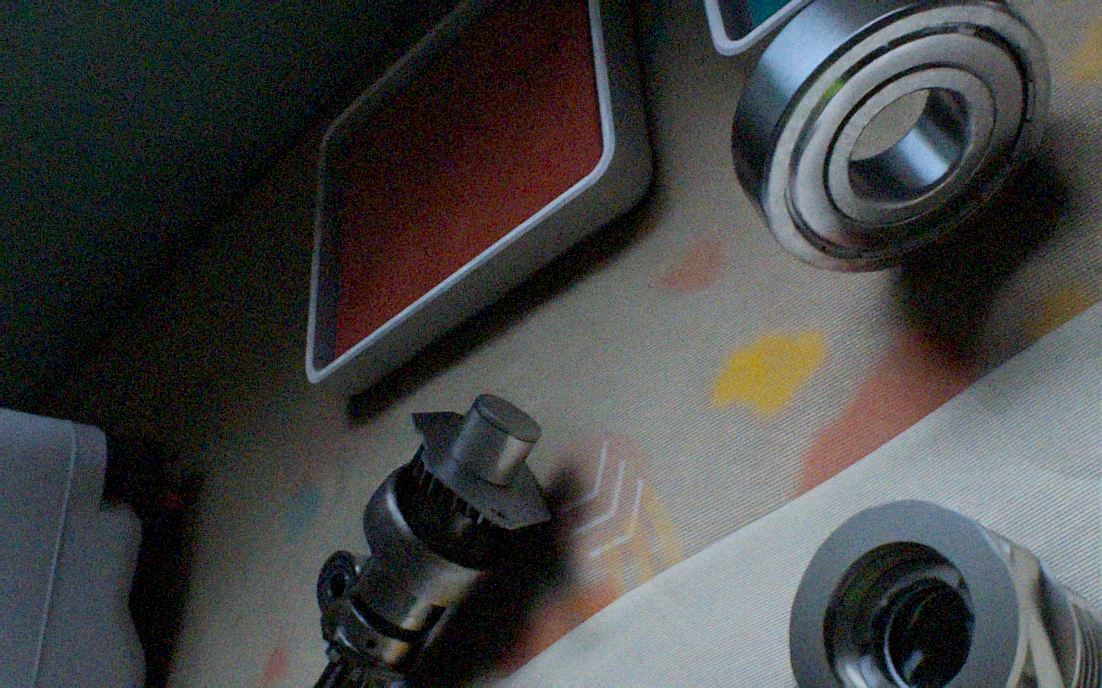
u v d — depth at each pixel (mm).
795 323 274
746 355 282
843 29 206
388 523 298
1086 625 187
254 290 511
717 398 285
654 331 310
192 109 526
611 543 295
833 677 182
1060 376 219
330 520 399
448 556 302
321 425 426
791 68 211
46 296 623
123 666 432
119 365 608
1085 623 187
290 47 503
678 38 345
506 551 313
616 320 323
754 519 264
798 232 232
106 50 494
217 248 561
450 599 302
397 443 384
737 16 312
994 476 223
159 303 595
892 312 255
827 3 212
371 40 504
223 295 535
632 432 303
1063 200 232
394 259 398
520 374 347
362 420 406
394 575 299
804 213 228
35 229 580
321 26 495
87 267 607
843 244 237
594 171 319
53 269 606
